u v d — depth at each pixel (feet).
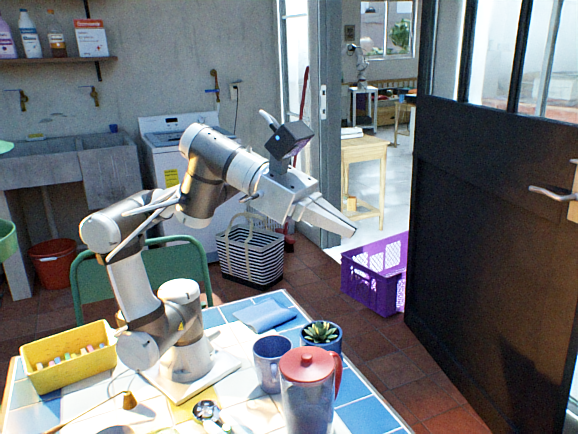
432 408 6.450
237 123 12.167
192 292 3.386
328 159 10.663
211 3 11.025
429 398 6.627
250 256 9.376
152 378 3.543
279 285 9.817
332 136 10.567
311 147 10.998
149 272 5.359
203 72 11.424
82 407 3.351
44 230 11.046
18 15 9.619
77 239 11.413
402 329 8.203
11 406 3.395
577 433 5.748
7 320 8.913
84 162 9.123
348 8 26.831
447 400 6.583
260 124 12.434
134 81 10.854
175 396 3.354
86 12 10.051
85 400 3.416
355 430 3.068
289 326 4.202
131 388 3.514
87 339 3.935
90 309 9.169
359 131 12.146
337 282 9.860
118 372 3.691
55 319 8.876
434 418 6.280
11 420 3.270
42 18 9.791
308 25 10.094
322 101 10.195
